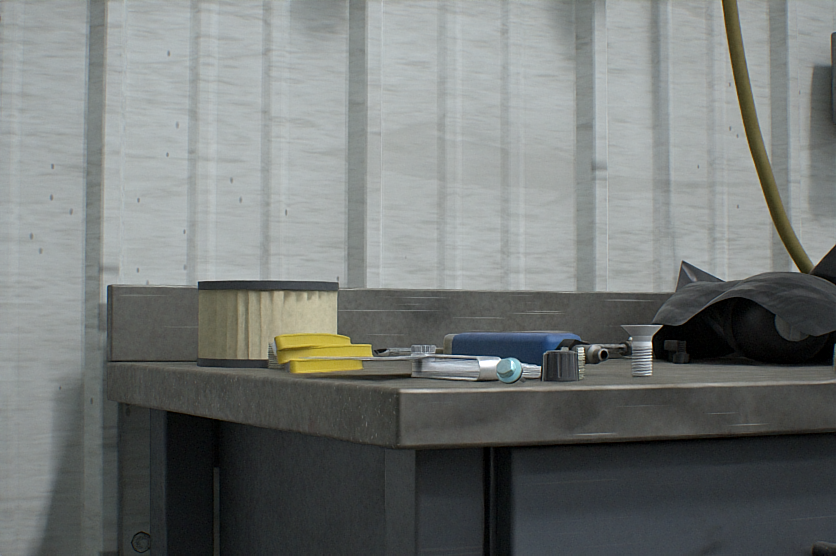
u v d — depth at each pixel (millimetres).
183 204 1312
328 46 1373
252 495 1149
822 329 1121
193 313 1246
